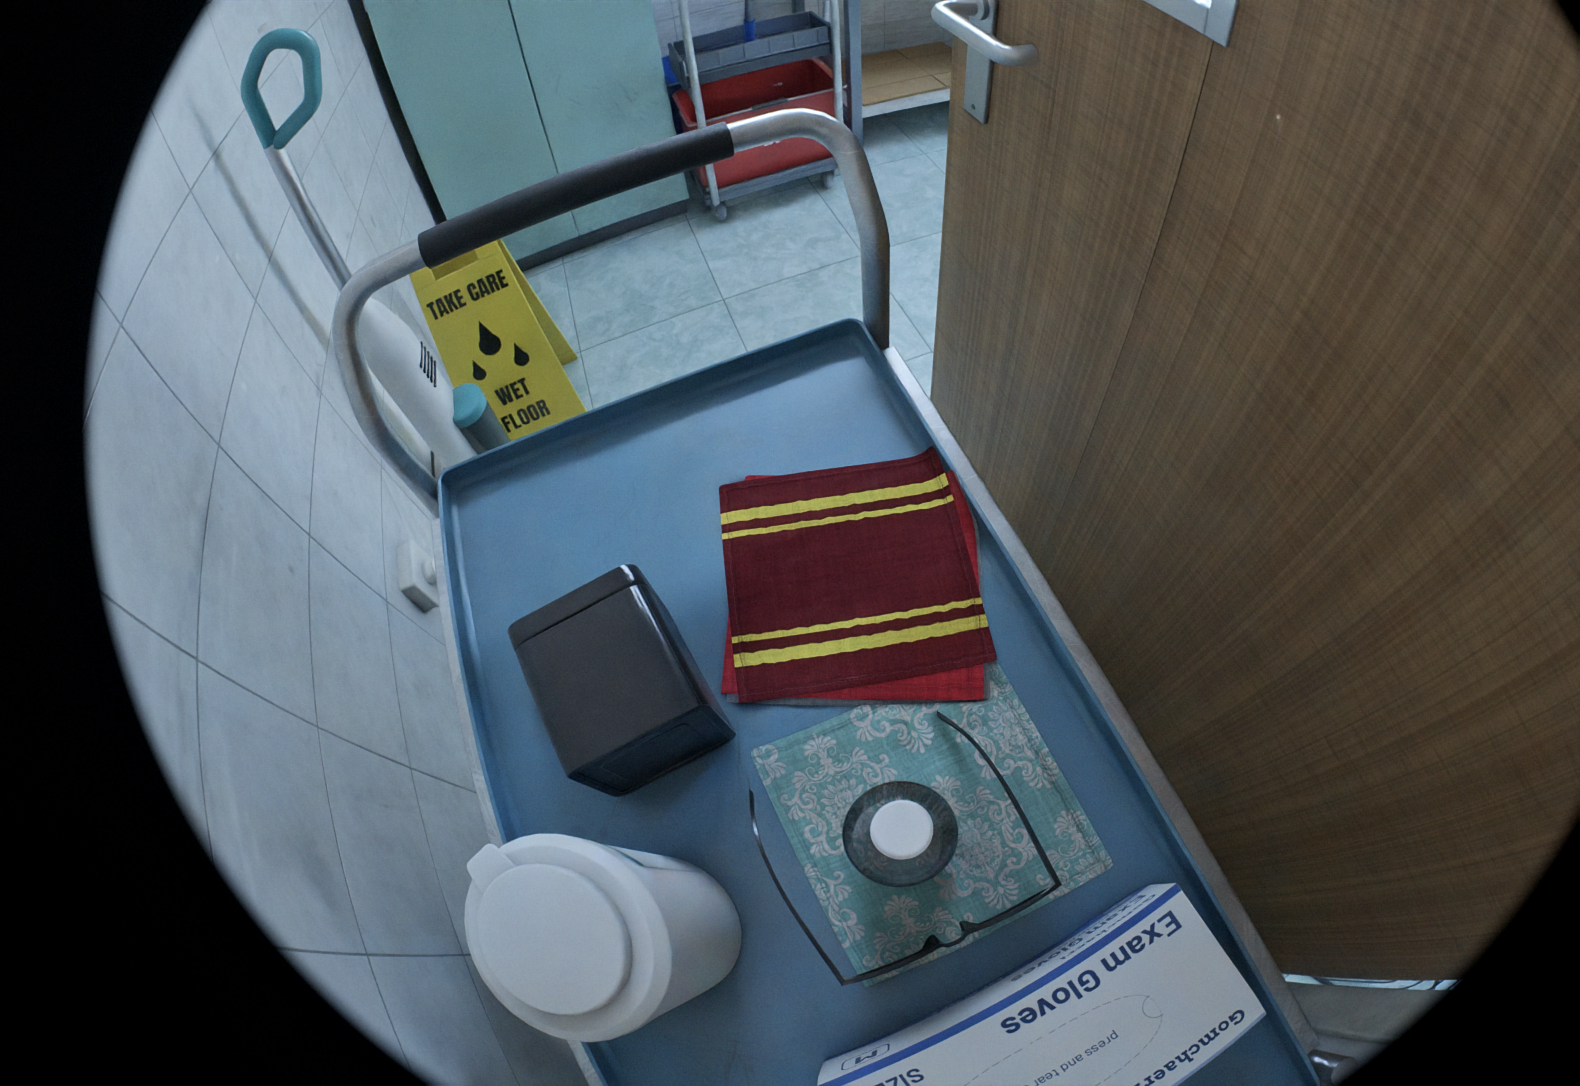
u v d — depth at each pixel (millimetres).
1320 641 492
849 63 1826
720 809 417
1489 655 318
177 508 393
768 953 357
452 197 1576
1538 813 266
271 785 387
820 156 1964
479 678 460
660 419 609
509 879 230
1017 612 504
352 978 332
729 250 1939
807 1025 325
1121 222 575
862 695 465
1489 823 314
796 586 513
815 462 582
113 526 291
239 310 579
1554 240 219
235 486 507
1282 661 547
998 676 474
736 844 403
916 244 1944
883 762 438
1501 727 308
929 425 608
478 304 1231
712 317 1780
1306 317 419
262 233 658
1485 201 254
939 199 2075
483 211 458
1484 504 310
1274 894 623
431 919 517
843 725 454
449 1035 399
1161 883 377
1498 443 292
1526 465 274
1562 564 255
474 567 518
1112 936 310
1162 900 320
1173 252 528
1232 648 619
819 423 606
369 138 1160
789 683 469
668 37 1995
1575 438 236
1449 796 358
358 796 521
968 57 675
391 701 694
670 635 398
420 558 912
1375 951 443
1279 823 595
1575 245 207
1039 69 586
